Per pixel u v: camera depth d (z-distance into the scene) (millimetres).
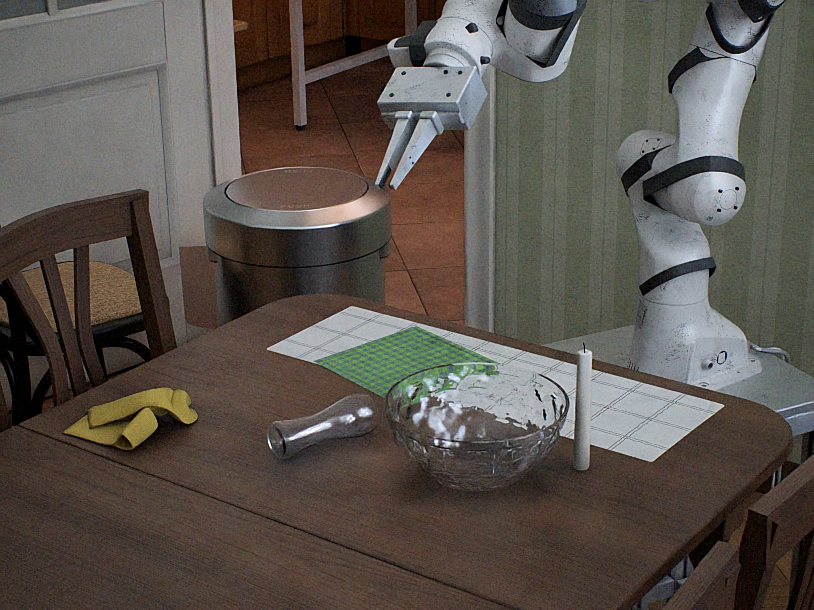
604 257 3619
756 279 3408
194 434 2204
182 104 4110
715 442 2160
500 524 1965
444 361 2415
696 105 2379
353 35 7359
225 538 1942
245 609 1797
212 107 4252
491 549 1910
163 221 4184
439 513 1992
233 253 3393
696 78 2380
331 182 3544
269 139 6217
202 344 2492
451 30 2042
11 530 1967
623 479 2067
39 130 3838
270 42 6944
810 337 3376
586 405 2055
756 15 2296
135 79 4003
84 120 3921
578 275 3677
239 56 6798
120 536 1950
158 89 4060
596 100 3500
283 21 6988
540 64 2065
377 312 2603
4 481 2085
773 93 3249
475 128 3703
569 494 2032
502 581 1844
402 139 1991
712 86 2370
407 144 2002
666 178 2388
